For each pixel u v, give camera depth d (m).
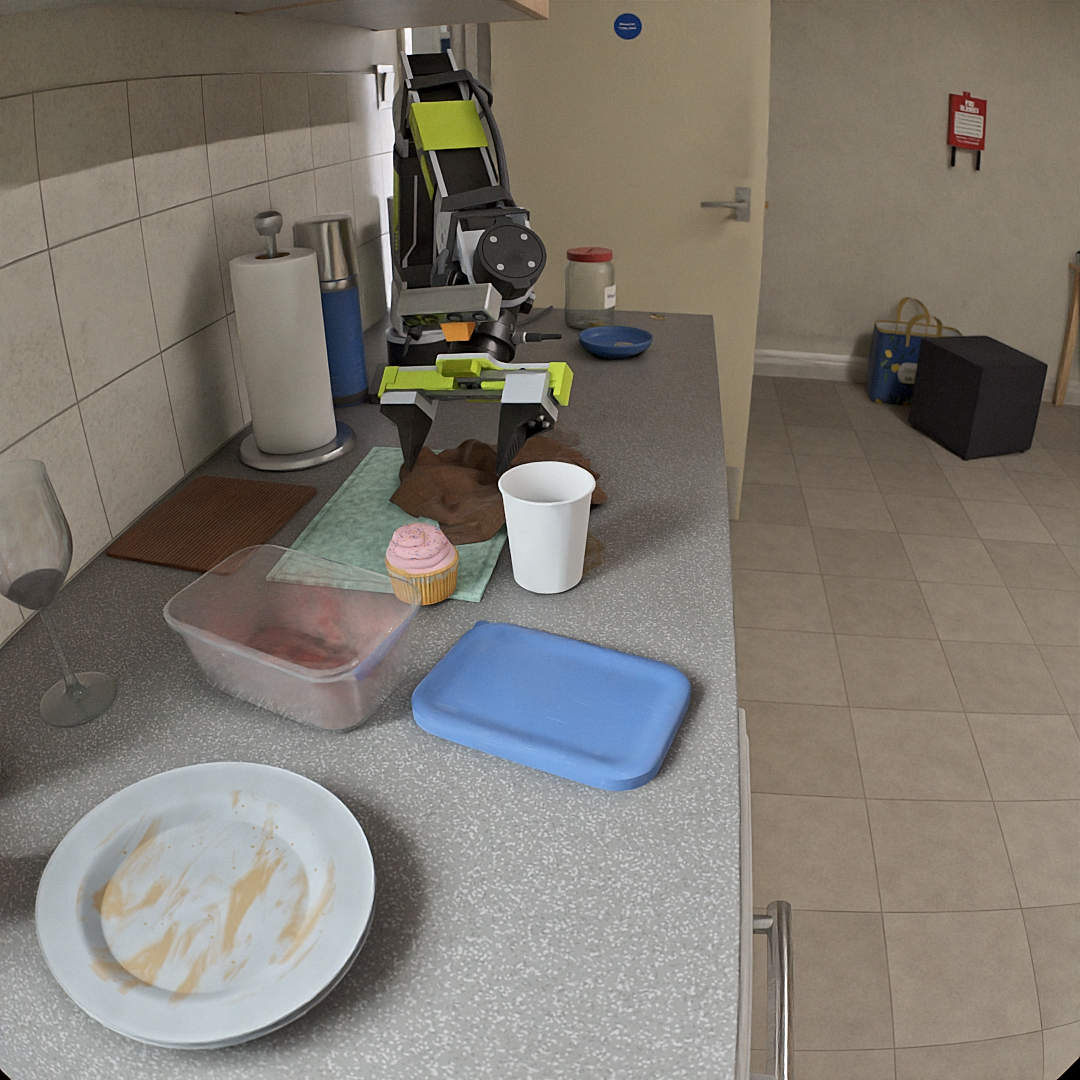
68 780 0.503
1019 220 3.377
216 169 0.910
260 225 0.848
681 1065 0.340
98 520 0.770
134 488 0.828
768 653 2.074
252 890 0.419
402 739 0.550
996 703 1.846
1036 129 3.139
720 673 0.604
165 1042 0.323
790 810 1.608
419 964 0.396
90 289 0.718
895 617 2.188
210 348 0.954
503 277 0.692
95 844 0.427
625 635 0.649
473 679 0.590
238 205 0.974
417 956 0.401
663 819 0.483
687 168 2.186
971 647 2.049
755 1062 1.123
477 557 0.750
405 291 0.712
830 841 1.527
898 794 1.621
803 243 3.668
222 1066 0.333
